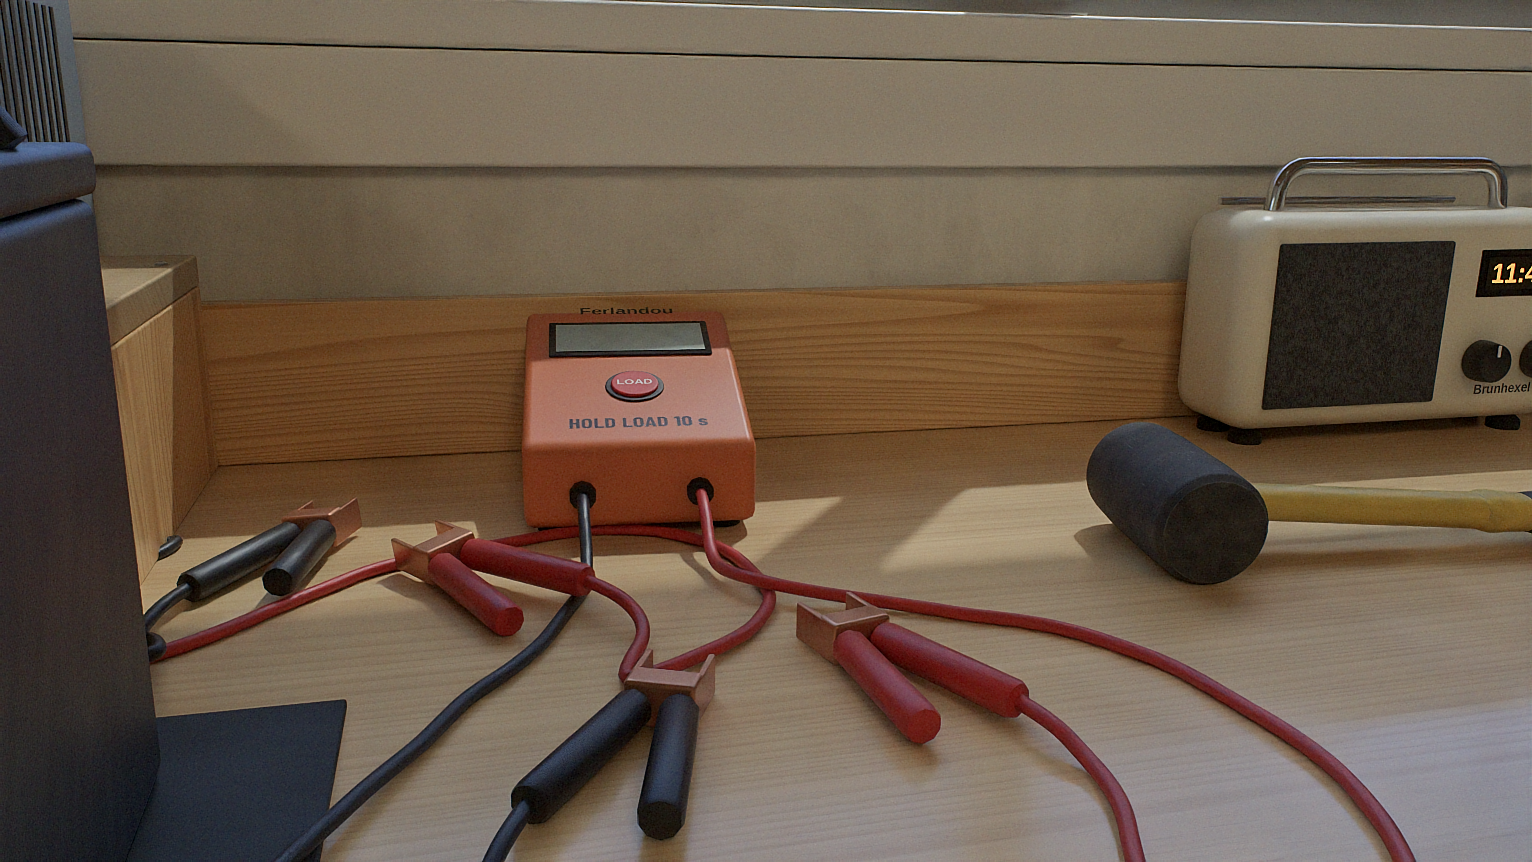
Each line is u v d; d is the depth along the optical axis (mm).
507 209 791
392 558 597
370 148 751
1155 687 485
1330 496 629
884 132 825
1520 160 950
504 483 739
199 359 724
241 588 574
